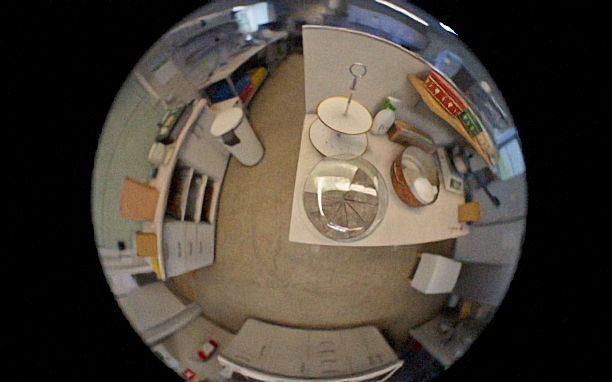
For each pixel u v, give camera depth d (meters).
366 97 0.414
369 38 0.141
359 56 0.228
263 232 1.335
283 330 0.942
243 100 1.439
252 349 0.527
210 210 1.265
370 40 0.148
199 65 0.580
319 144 0.490
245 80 1.263
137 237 0.261
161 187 0.514
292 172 1.464
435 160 0.516
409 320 0.983
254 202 1.400
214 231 1.316
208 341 0.486
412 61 0.154
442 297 0.987
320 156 0.522
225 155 1.341
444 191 0.488
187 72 0.486
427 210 0.470
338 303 1.157
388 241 0.449
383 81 0.304
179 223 0.716
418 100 0.312
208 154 1.034
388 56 0.185
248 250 1.293
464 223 0.440
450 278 0.708
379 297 1.147
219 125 0.826
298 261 1.272
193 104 0.643
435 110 0.181
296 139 1.555
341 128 0.364
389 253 1.264
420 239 0.443
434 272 0.770
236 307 1.121
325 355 0.573
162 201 0.508
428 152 0.507
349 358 0.491
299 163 0.516
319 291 1.197
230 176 1.470
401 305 1.083
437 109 0.173
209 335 0.651
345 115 0.377
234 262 1.259
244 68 1.528
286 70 2.009
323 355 0.574
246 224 1.351
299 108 1.679
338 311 1.130
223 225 1.347
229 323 1.037
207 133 0.935
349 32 0.139
